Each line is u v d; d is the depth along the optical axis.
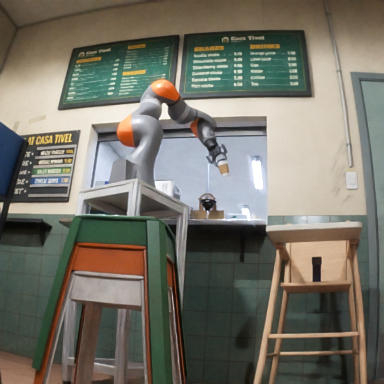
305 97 2.807
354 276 1.749
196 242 2.623
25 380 1.579
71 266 1.103
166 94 2.420
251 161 6.640
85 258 1.117
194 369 2.367
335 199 2.540
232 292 2.481
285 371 2.263
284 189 2.626
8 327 2.667
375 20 2.927
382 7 2.961
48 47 3.461
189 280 2.554
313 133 2.710
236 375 2.310
